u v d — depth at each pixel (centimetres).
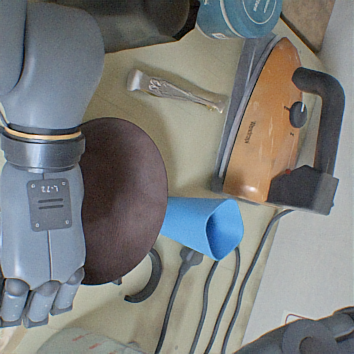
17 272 43.9
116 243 66.0
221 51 78.2
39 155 43.2
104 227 66.6
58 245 45.2
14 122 43.4
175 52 72.0
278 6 73.6
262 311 89.6
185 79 73.9
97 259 64.0
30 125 43.0
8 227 44.2
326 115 74.1
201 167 78.0
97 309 67.9
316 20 97.4
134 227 67.0
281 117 77.5
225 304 84.4
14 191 44.4
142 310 73.3
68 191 46.0
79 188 47.2
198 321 81.4
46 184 45.1
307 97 94.5
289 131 78.4
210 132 78.5
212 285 82.7
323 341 16.2
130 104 67.8
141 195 67.4
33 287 44.8
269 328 87.8
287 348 15.7
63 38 41.0
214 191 78.9
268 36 83.5
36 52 39.6
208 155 78.8
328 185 73.1
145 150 65.1
